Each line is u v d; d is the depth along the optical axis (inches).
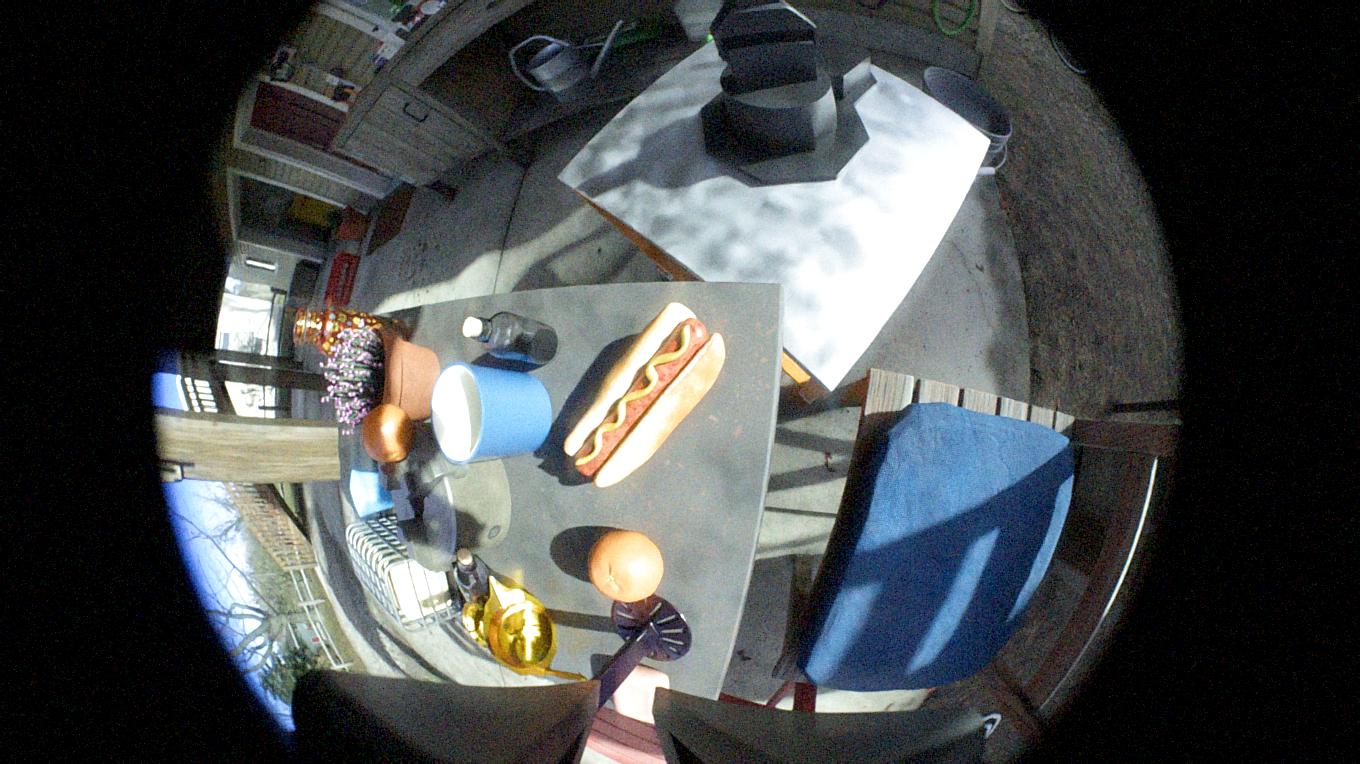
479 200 50.74
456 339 15.44
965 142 9.30
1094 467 12.78
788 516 30.62
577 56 27.56
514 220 46.19
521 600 11.78
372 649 85.64
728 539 10.27
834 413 29.91
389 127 26.89
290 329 189.76
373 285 67.99
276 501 105.74
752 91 10.23
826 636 11.64
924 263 10.66
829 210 12.16
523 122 37.42
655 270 37.11
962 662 8.12
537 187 45.24
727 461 10.49
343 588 92.77
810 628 12.62
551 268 42.35
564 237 42.08
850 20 23.12
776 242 12.90
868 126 11.40
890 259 11.22
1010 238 22.17
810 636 12.28
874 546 11.49
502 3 13.18
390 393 12.07
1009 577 8.20
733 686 30.14
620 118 16.23
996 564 8.79
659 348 9.92
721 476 10.52
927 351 26.82
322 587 144.88
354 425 10.99
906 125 10.62
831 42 9.91
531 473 13.09
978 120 16.81
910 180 10.77
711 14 22.96
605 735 17.16
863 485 12.60
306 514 131.89
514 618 11.67
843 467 29.20
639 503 11.39
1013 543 8.50
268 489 99.70
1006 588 8.13
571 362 12.69
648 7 28.73
